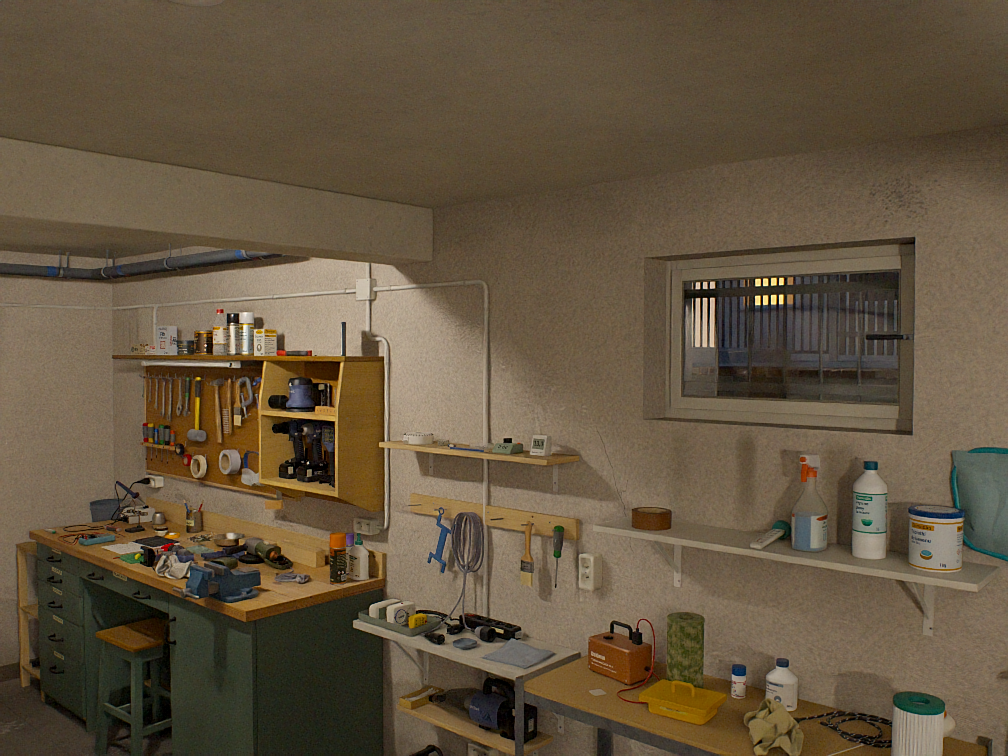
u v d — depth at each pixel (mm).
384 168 2608
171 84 1778
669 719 2256
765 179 2445
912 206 2186
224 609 3153
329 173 2680
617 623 2611
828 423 2471
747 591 2504
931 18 1402
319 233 2935
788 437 2416
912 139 2182
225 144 2300
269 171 2648
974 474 2047
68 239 4217
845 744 2099
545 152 2394
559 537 2880
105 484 5131
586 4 1370
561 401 2938
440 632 3095
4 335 4696
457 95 1864
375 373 3493
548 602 2991
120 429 5097
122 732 4112
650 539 2461
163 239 2688
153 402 4769
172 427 4634
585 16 1419
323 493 3427
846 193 2296
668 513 2522
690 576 2626
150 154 2411
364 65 1667
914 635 2200
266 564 3744
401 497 3476
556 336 2947
